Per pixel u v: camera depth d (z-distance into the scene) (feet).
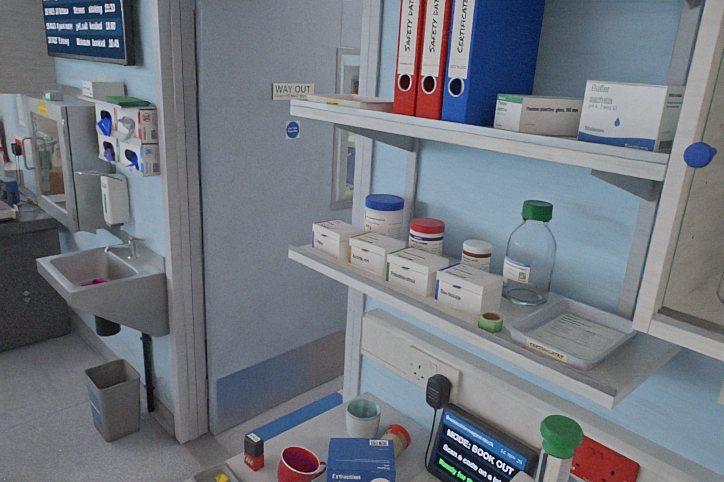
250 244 8.369
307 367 9.973
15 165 13.345
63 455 8.268
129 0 7.016
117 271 8.426
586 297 3.386
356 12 8.681
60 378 10.155
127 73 7.760
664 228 1.943
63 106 8.134
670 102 2.240
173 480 7.911
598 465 3.290
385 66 4.247
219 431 8.876
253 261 8.493
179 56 6.997
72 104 8.391
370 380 5.039
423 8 2.991
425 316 3.128
